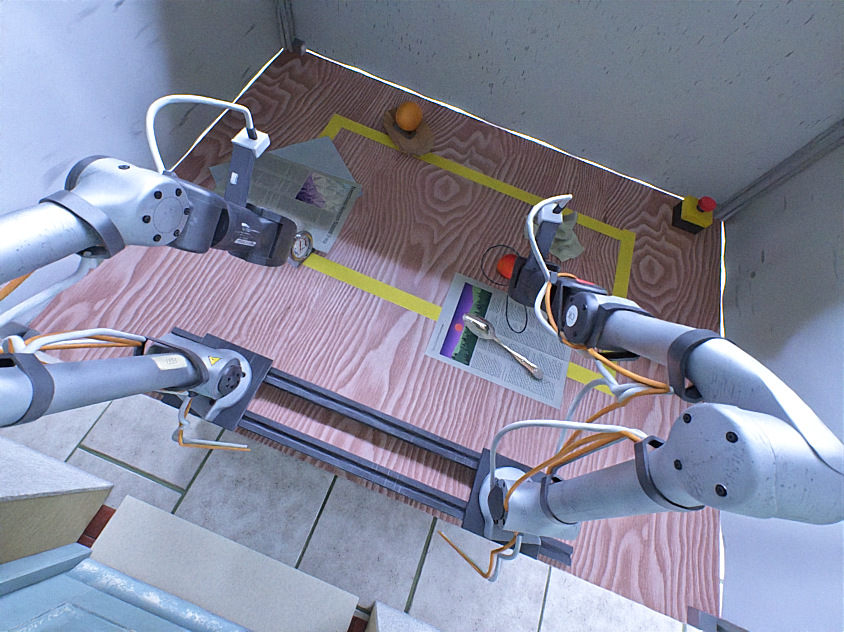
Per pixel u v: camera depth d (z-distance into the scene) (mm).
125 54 647
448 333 773
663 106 851
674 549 669
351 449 659
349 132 956
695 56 754
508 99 963
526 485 525
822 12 645
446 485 658
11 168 558
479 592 1291
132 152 736
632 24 746
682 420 267
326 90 1003
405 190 907
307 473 1361
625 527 672
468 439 694
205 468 1323
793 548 579
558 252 895
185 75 780
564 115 953
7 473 1010
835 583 522
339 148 930
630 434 331
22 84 531
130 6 629
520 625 1271
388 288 795
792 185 846
